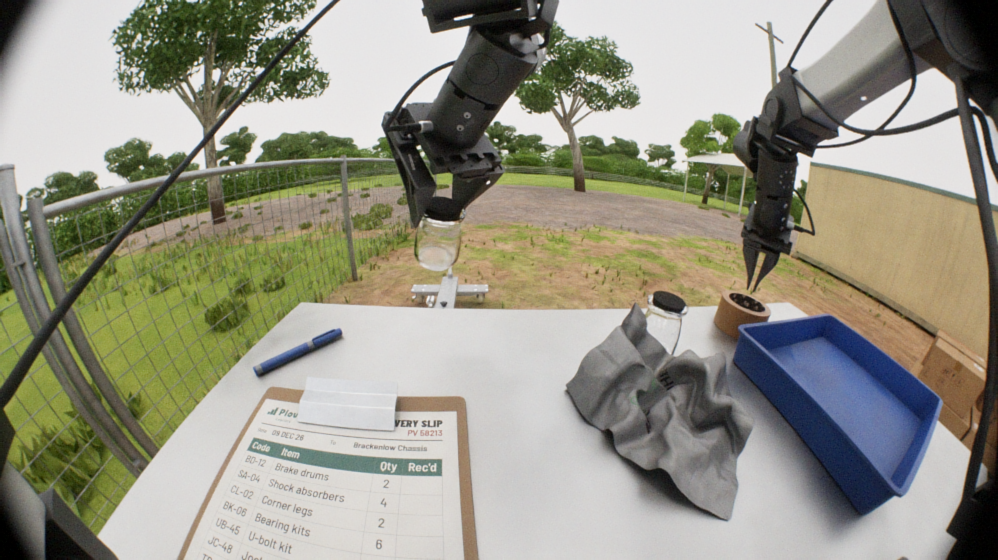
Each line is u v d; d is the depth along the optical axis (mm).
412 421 227
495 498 166
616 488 166
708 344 334
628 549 117
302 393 239
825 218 3510
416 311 424
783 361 265
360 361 305
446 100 202
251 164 1108
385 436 208
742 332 270
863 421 118
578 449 206
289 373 267
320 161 1831
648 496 154
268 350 298
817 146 167
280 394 231
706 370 196
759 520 100
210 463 132
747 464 152
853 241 2744
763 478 132
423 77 196
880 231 1985
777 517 94
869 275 2339
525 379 292
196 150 97
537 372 303
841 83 75
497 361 321
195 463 124
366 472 172
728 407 172
